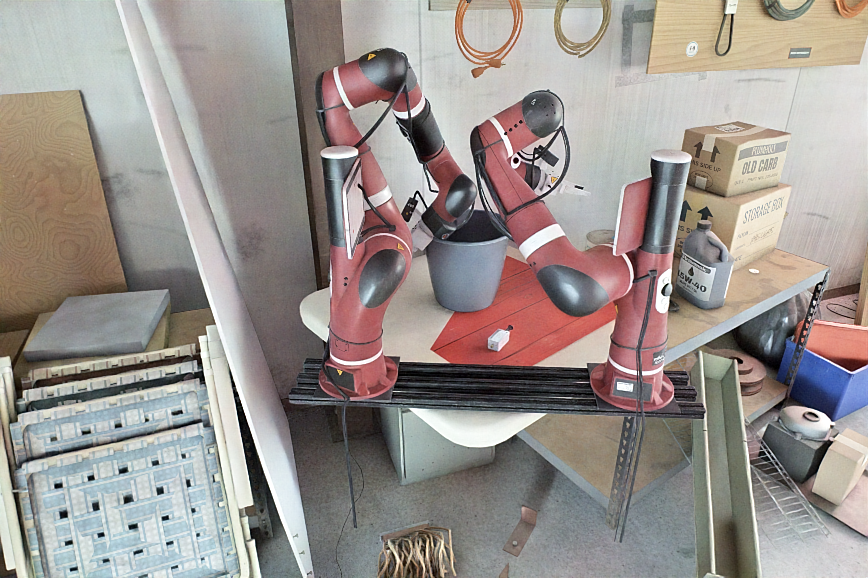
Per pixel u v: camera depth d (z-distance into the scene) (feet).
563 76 8.142
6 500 4.639
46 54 6.154
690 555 6.713
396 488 7.667
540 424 8.176
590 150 8.784
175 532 5.112
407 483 7.718
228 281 6.768
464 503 7.435
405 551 6.106
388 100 4.657
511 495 7.547
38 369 5.335
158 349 5.644
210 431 5.240
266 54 6.828
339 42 6.164
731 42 7.849
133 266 7.394
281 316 8.379
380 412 8.443
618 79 8.400
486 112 8.024
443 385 5.084
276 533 7.036
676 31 7.598
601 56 8.187
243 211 7.533
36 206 6.561
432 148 5.347
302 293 8.325
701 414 4.779
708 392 8.275
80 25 6.140
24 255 6.680
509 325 5.988
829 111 9.983
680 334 6.413
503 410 4.879
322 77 4.529
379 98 4.606
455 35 7.447
